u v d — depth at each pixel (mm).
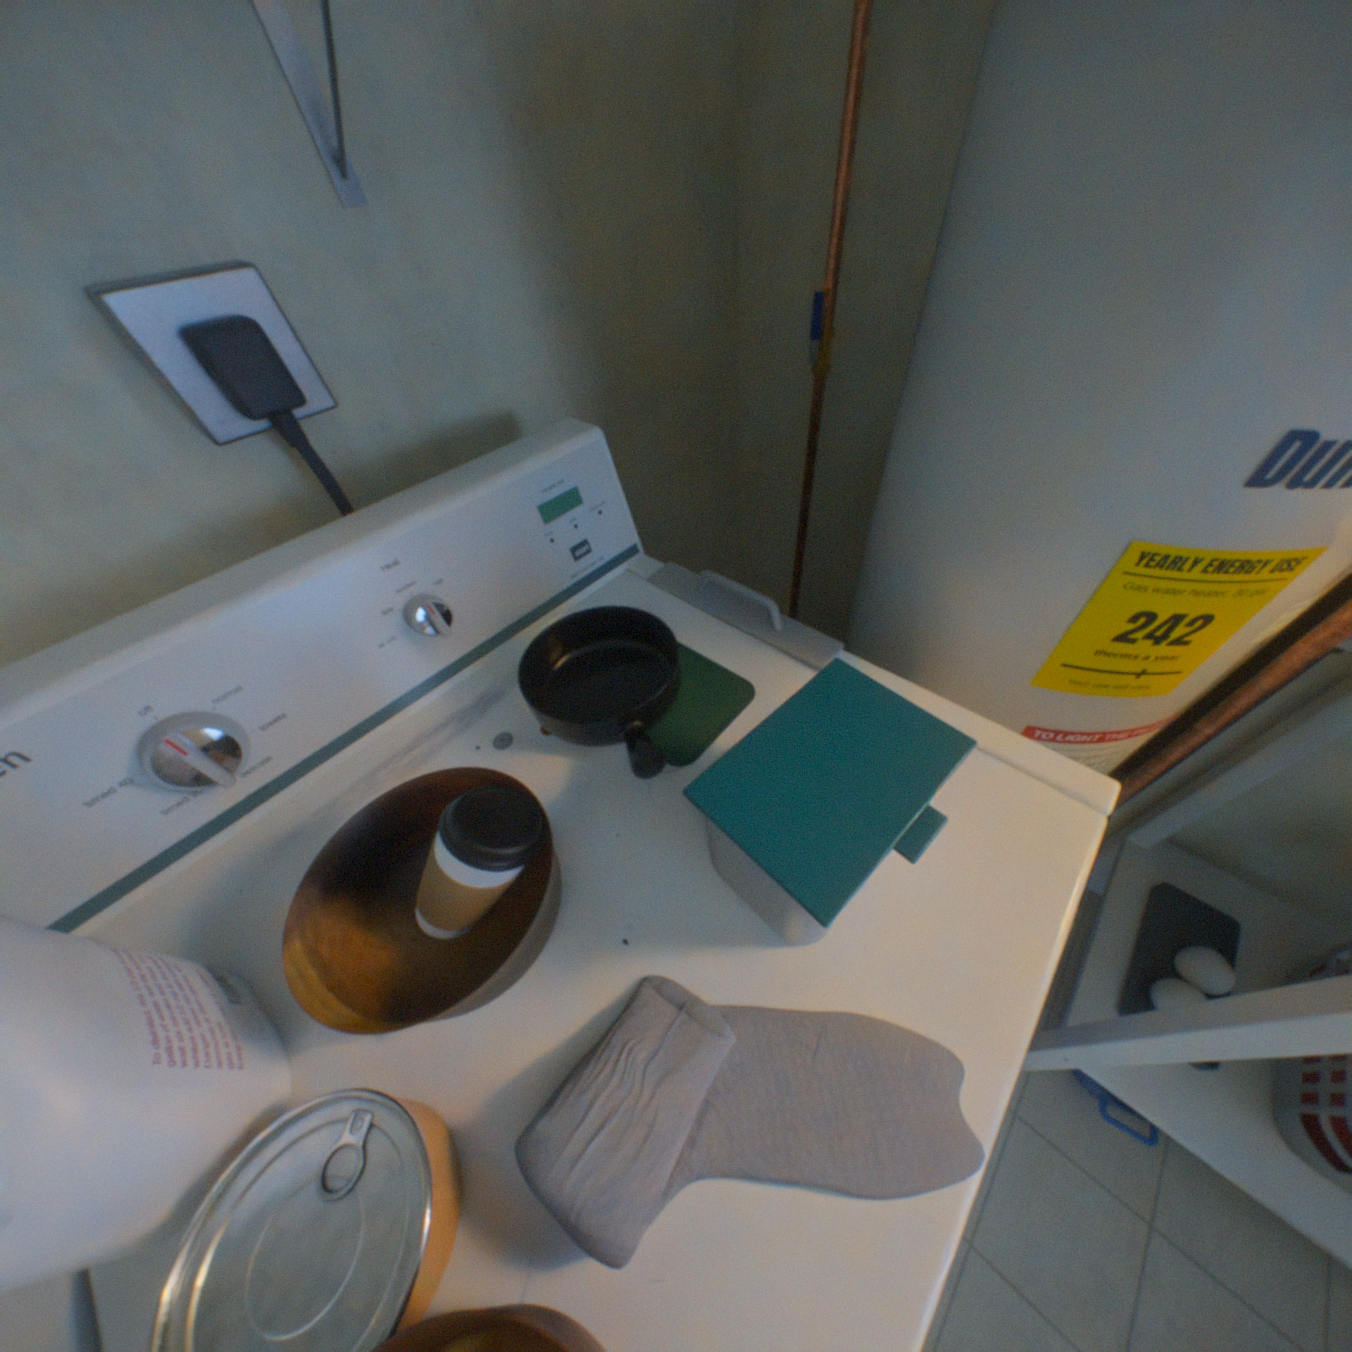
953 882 372
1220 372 284
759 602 541
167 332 397
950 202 386
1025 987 326
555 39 529
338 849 341
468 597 520
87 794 362
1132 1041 633
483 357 623
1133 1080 753
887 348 789
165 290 387
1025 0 284
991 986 327
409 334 554
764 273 841
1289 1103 696
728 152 747
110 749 363
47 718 337
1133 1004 813
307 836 430
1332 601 599
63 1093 209
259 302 427
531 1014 333
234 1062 280
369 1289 228
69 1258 221
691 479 1040
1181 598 382
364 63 437
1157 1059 622
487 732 494
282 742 440
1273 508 323
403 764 474
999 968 334
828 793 300
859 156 668
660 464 950
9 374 376
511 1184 279
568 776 454
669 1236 262
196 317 405
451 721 505
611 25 561
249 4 380
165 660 370
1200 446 310
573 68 553
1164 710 505
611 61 577
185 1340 221
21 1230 198
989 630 477
